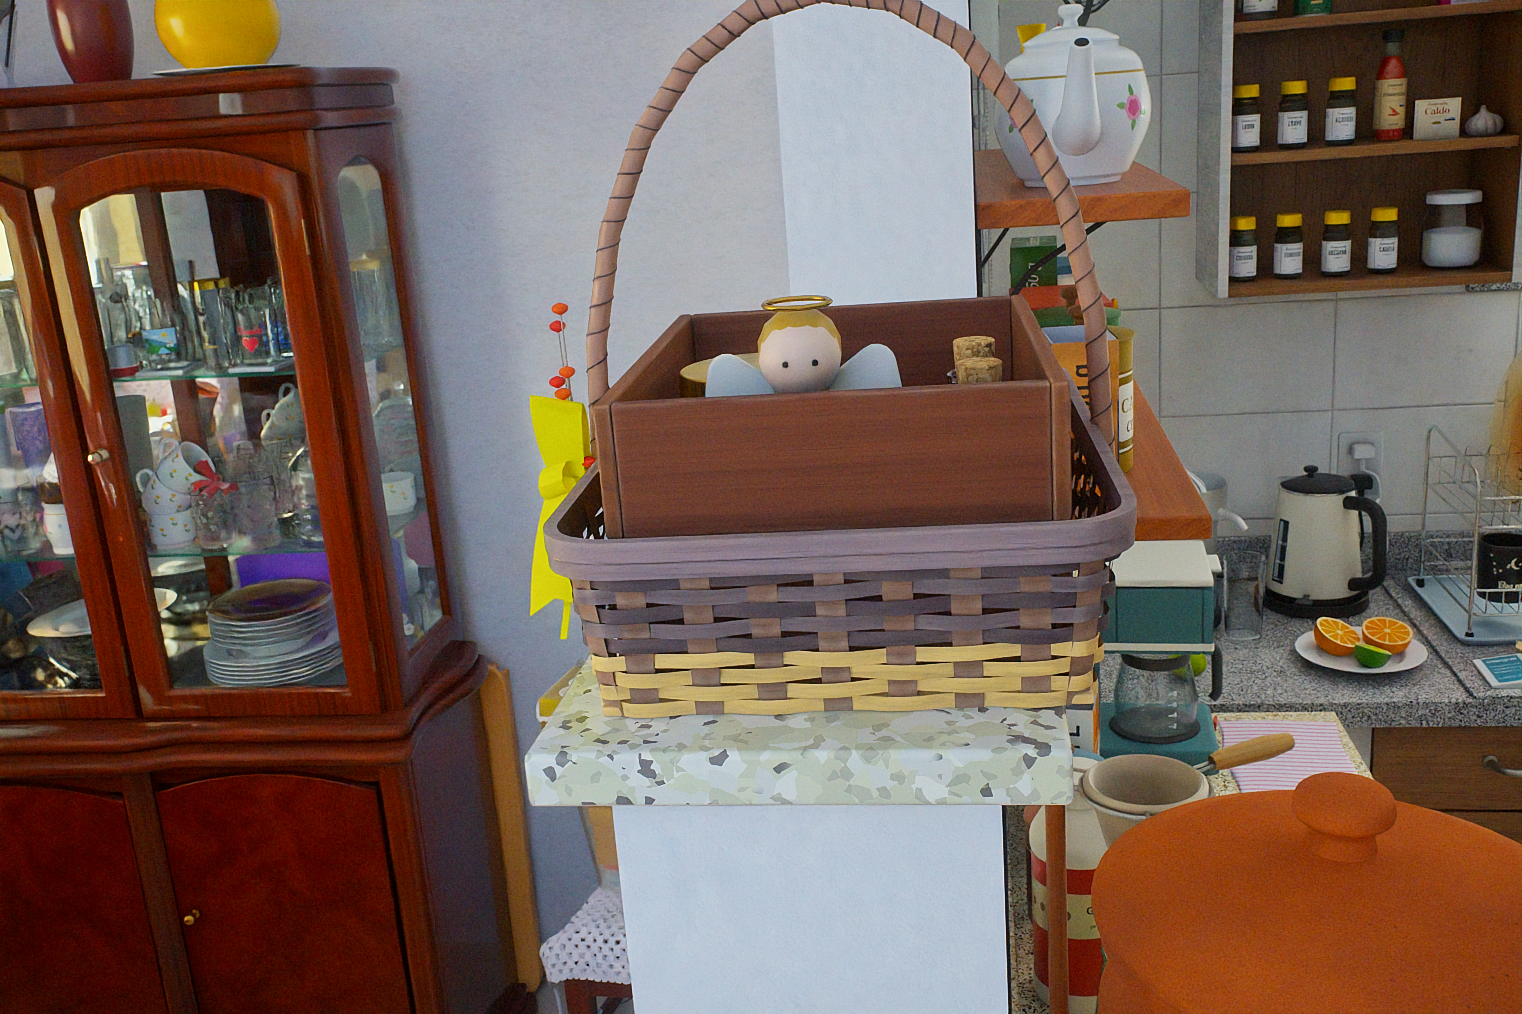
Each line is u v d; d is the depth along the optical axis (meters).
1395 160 2.481
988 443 0.535
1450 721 2.148
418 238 2.764
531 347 2.796
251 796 2.572
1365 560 2.680
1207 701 2.196
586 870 3.110
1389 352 2.589
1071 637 0.536
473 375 2.827
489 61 2.652
